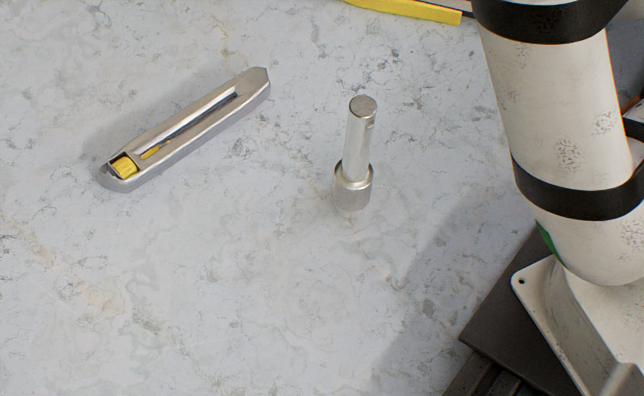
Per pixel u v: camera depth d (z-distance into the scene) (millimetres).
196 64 1274
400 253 1187
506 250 1187
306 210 1206
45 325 1160
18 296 1172
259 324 1159
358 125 1090
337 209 1199
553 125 784
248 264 1184
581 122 775
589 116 771
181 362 1144
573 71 756
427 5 1279
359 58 1276
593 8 739
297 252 1188
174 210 1207
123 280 1178
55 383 1137
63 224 1202
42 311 1166
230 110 1230
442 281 1174
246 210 1207
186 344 1151
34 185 1220
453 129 1241
